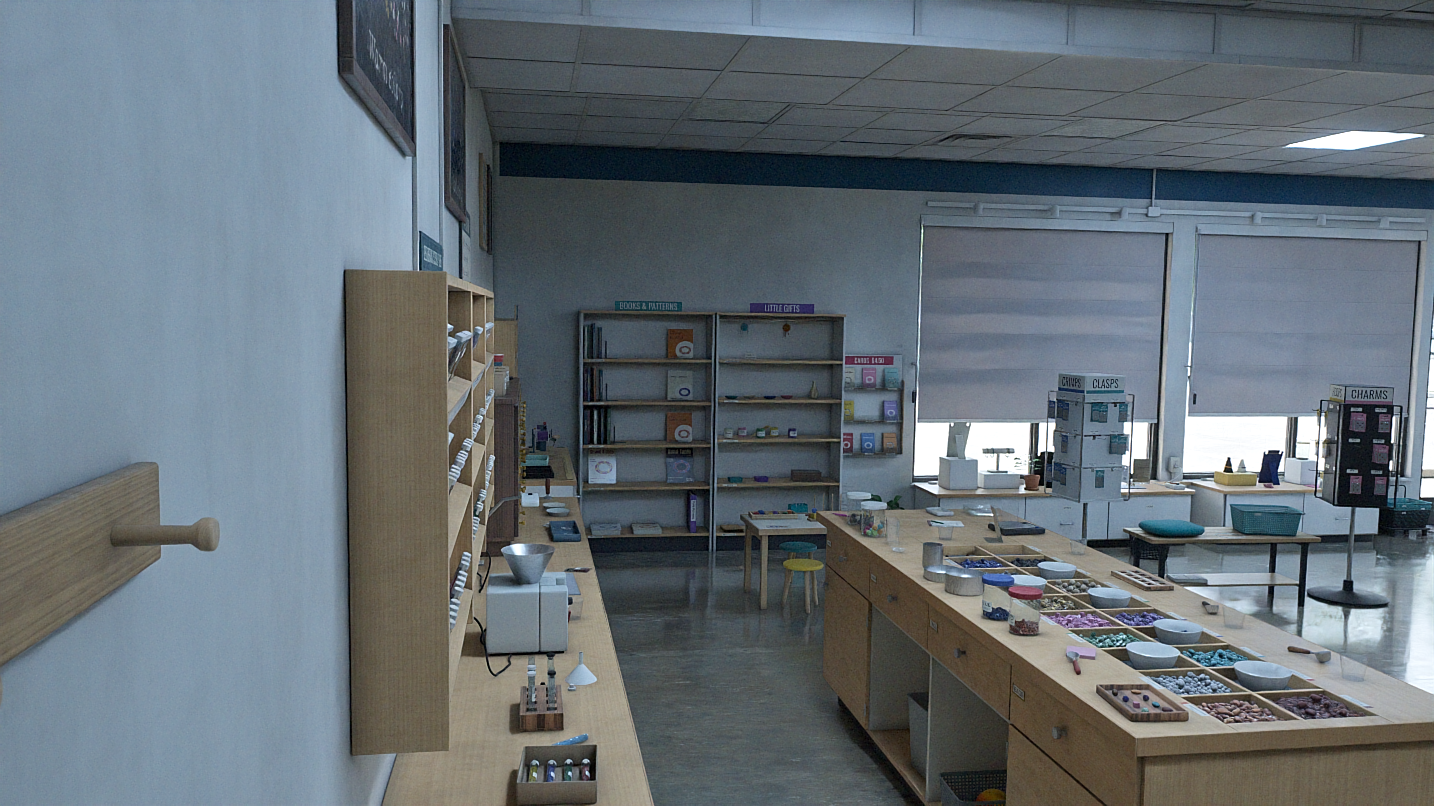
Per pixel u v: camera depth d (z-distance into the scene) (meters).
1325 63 4.484
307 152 1.390
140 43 0.794
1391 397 7.102
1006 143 7.932
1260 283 9.458
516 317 6.277
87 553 0.654
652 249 8.508
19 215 0.606
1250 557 8.583
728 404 8.706
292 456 1.303
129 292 0.773
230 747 1.034
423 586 1.721
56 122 0.653
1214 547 8.937
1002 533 4.710
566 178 8.351
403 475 1.700
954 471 8.701
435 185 3.272
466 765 2.258
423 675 1.733
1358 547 9.028
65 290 0.666
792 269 8.707
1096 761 2.711
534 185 8.316
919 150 8.338
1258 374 9.525
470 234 5.198
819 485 8.891
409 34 2.415
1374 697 2.754
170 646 0.861
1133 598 3.698
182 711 0.891
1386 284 9.664
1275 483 9.247
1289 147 7.905
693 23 4.043
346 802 1.689
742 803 4.149
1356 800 2.627
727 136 7.821
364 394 1.680
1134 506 8.811
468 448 2.295
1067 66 4.521
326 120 1.520
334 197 1.582
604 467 8.536
